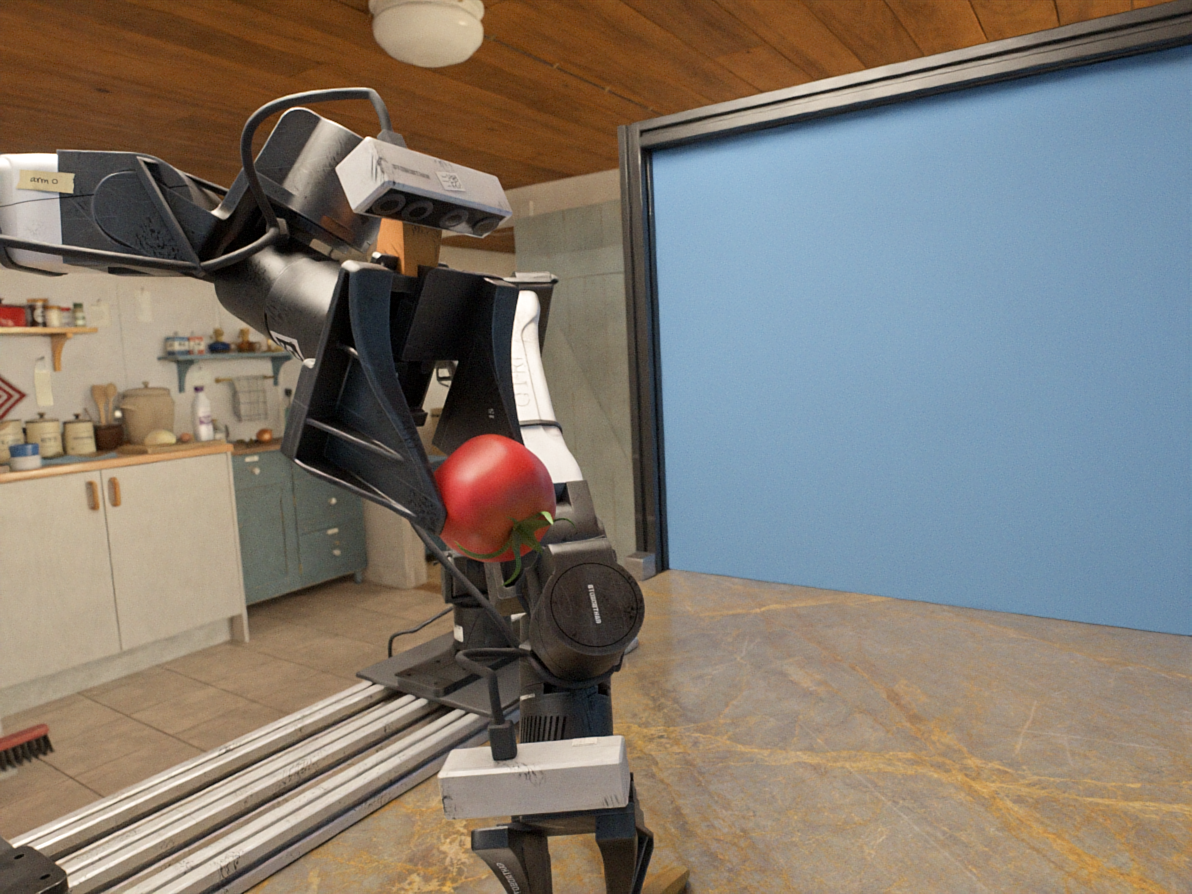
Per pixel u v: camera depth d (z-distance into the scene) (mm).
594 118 2497
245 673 3111
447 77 2066
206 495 3301
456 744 719
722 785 653
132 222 391
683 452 1271
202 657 3304
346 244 463
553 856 570
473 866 562
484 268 5581
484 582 807
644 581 1244
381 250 386
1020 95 950
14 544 2721
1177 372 892
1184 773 631
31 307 3193
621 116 2488
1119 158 901
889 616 1033
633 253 1247
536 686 467
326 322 342
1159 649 879
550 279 635
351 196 347
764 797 633
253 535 3751
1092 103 910
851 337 1100
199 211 396
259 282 411
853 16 1778
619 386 3208
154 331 3685
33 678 2774
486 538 352
